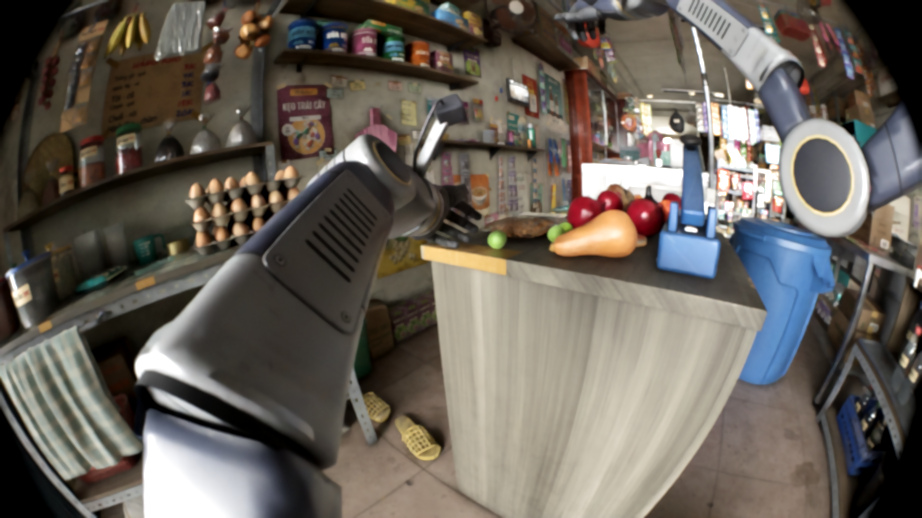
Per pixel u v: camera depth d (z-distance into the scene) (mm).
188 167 743
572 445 416
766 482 420
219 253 515
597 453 386
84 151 309
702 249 270
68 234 370
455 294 492
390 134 1351
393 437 970
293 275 86
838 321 593
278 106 949
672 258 299
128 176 477
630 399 331
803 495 262
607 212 366
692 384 268
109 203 509
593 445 388
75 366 200
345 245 120
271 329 69
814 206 99
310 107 1057
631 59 3387
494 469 582
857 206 59
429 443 904
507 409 492
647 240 475
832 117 1129
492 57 1842
